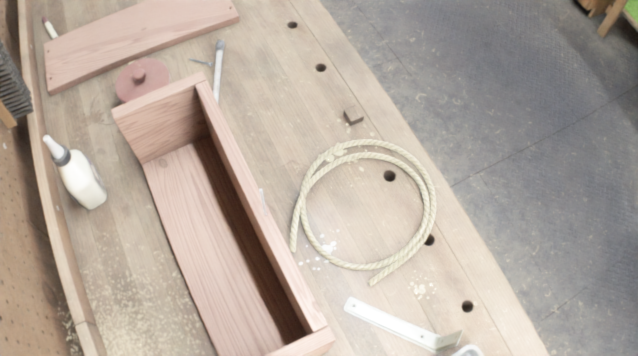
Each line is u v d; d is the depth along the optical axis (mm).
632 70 2044
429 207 727
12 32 906
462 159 1777
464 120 1855
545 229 1656
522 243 1631
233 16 879
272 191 741
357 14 2091
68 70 820
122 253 688
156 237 702
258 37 878
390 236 714
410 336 642
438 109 1873
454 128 1836
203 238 685
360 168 762
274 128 790
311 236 701
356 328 652
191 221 696
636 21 1909
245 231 692
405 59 1981
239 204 711
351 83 835
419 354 635
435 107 1877
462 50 2020
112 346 624
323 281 681
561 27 2136
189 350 629
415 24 2077
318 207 731
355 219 724
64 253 638
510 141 1820
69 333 645
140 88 739
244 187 571
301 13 909
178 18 876
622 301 1526
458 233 717
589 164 1786
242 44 870
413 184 752
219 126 607
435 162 1767
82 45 847
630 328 1476
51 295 645
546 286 1559
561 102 1920
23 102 650
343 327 652
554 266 1592
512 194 1717
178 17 878
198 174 730
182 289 668
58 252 637
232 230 692
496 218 1673
